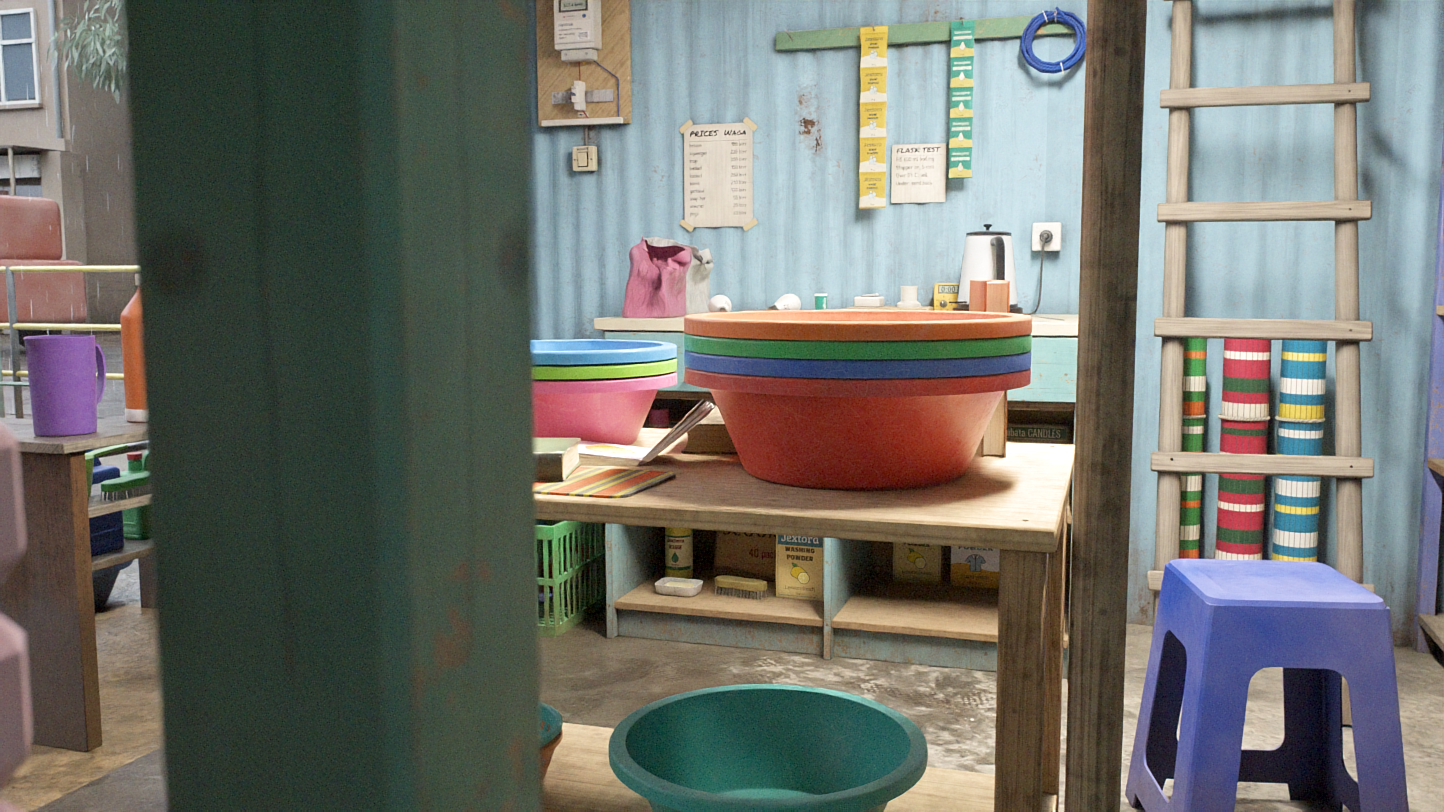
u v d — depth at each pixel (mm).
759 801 1409
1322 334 2725
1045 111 3262
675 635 3191
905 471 1362
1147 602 3313
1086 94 1139
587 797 1735
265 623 154
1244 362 3003
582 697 2774
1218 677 1891
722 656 3067
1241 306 3170
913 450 1351
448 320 157
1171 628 2074
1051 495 1343
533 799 184
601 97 3614
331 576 150
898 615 3073
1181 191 2902
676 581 3336
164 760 162
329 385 148
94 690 2474
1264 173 3115
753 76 3498
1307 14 3051
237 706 157
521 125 174
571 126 3696
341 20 142
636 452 1609
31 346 2423
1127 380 1148
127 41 151
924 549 3377
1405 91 3003
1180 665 2194
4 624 179
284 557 152
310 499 150
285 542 152
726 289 3588
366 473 147
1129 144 1121
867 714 1718
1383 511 3117
